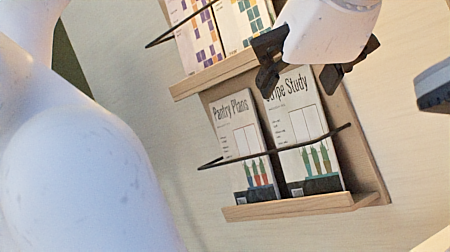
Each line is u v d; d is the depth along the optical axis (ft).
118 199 1.559
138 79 7.798
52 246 1.554
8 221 1.585
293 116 5.519
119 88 8.307
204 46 6.081
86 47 8.672
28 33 3.174
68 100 1.970
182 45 6.410
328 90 3.246
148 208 1.600
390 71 4.642
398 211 5.096
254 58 5.302
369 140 5.075
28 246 1.575
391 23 4.470
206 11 5.916
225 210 6.588
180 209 8.180
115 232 1.559
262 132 6.084
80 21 8.532
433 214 4.801
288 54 2.938
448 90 1.652
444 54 4.204
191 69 6.372
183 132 7.393
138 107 8.070
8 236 3.219
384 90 4.757
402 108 4.679
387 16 4.475
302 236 6.280
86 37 8.559
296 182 5.695
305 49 2.927
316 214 5.403
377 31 4.601
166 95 7.394
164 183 8.269
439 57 4.246
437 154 4.565
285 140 5.689
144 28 7.239
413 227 5.022
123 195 1.565
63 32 9.017
